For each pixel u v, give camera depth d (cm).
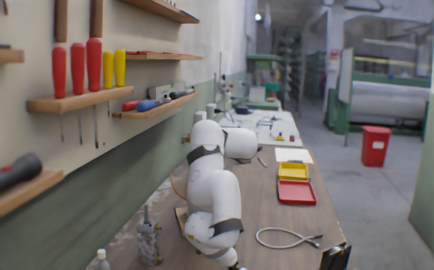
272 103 390.0
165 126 143.8
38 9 51.9
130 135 100.0
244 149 81.7
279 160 180.3
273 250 92.2
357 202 330.7
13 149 49.4
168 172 152.5
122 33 88.1
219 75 261.8
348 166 454.8
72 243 73.4
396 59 1426.8
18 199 37.9
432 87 252.0
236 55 399.4
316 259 86.8
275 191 137.3
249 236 100.4
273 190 138.4
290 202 124.5
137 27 97.8
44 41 55.2
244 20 479.1
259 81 527.1
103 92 65.0
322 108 1062.9
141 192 119.5
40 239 60.8
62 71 51.9
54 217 66.2
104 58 68.9
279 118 315.6
